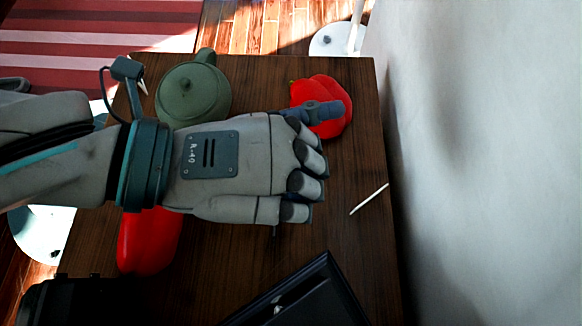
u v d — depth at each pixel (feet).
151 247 1.163
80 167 0.675
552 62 0.636
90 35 5.092
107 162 0.699
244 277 1.269
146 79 1.822
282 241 1.343
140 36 5.057
